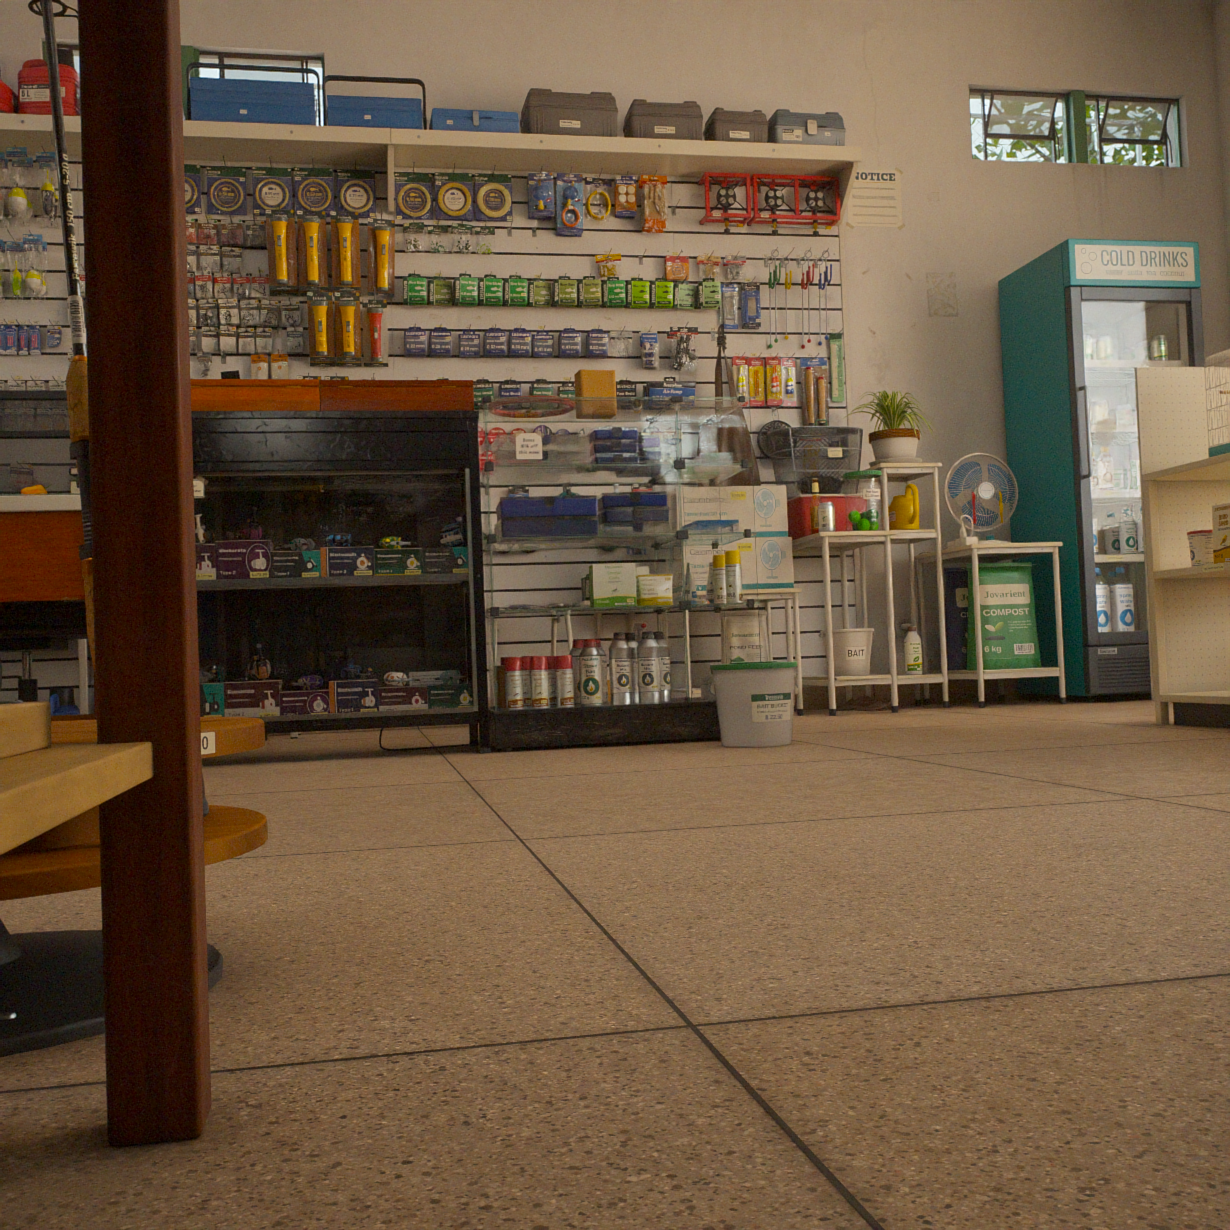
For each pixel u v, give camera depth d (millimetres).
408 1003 990
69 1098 797
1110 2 6136
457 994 1011
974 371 5928
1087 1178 619
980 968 1028
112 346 724
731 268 5639
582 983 1030
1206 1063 778
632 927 1237
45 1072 852
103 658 717
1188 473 3701
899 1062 803
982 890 1353
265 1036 916
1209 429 3901
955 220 5940
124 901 714
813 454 5719
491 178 5475
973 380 5925
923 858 1573
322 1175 659
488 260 5500
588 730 3786
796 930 1195
